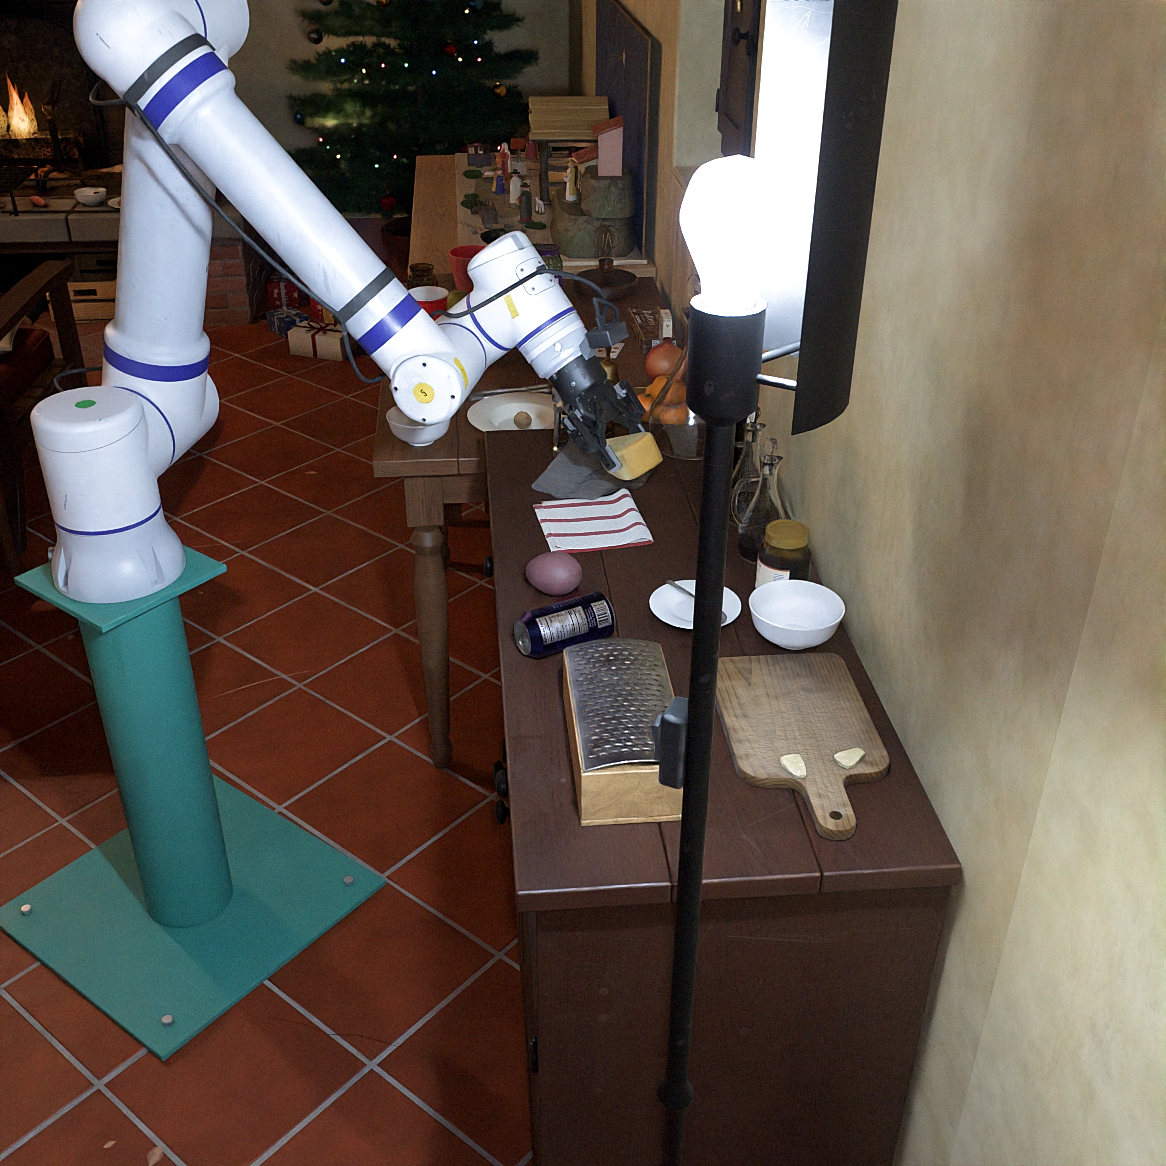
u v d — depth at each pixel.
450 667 3.061
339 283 1.677
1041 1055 1.165
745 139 2.597
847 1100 1.485
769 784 1.375
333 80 4.659
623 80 3.493
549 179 3.922
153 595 1.959
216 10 1.688
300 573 3.436
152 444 1.924
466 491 2.394
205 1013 2.160
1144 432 0.940
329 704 2.933
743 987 1.367
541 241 3.409
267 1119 2.001
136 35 1.555
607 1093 1.438
